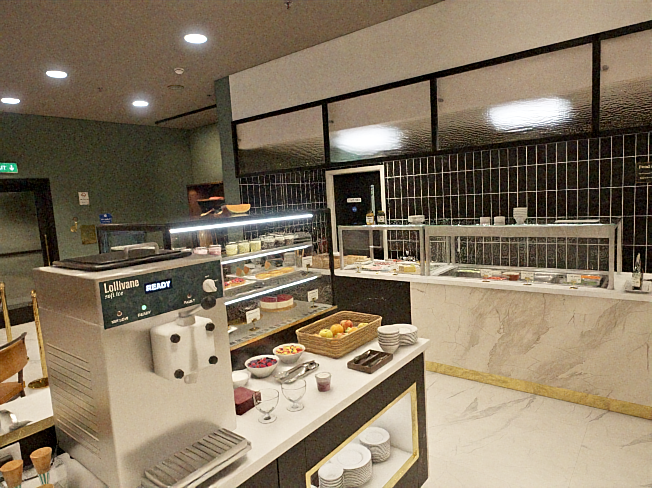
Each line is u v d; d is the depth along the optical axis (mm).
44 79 4945
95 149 7391
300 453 1535
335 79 4271
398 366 2052
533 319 3411
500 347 3602
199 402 1333
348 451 2180
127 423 1154
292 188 6164
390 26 3836
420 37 3678
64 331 1246
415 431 2255
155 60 4531
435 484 2489
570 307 3236
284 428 1515
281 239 2555
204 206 8301
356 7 3543
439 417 3217
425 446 2359
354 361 2012
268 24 3778
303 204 6359
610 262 3113
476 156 5287
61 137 6972
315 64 4400
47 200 6833
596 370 3182
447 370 3935
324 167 4483
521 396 3459
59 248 6984
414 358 2230
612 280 3120
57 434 1399
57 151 6930
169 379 1159
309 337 2194
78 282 1140
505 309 3537
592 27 2923
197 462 1220
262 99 4926
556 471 2537
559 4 3024
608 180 4480
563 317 3274
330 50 4264
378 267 4608
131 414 1162
